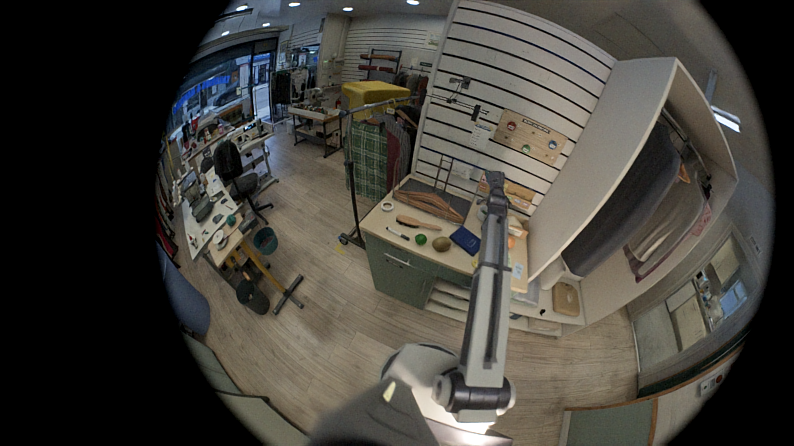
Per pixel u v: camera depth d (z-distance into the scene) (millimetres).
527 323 1466
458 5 594
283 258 1200
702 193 425
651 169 466
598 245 663
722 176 320
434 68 844
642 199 480
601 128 669
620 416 355
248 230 525
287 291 970
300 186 1917
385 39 2702
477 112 756
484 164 1134
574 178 827
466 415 225
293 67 2293
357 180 1258
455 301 1270
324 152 2646
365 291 1361
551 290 1428
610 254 636
